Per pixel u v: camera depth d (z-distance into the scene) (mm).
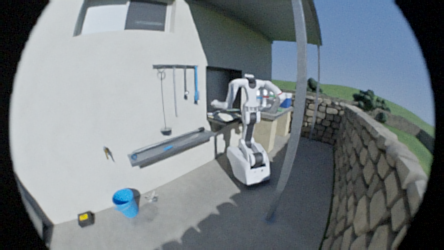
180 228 1019
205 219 1158
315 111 2705
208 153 2180
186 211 1242
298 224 980
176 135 1651
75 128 705
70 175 647
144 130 1314
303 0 781
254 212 1235
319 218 967
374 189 367
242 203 1375
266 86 1601
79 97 694
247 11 1582
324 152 2330
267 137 2385
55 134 508
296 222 1011
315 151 2412
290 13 1305
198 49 1567
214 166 2105
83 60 623
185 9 1217
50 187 369
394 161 245
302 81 673
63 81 506
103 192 973
